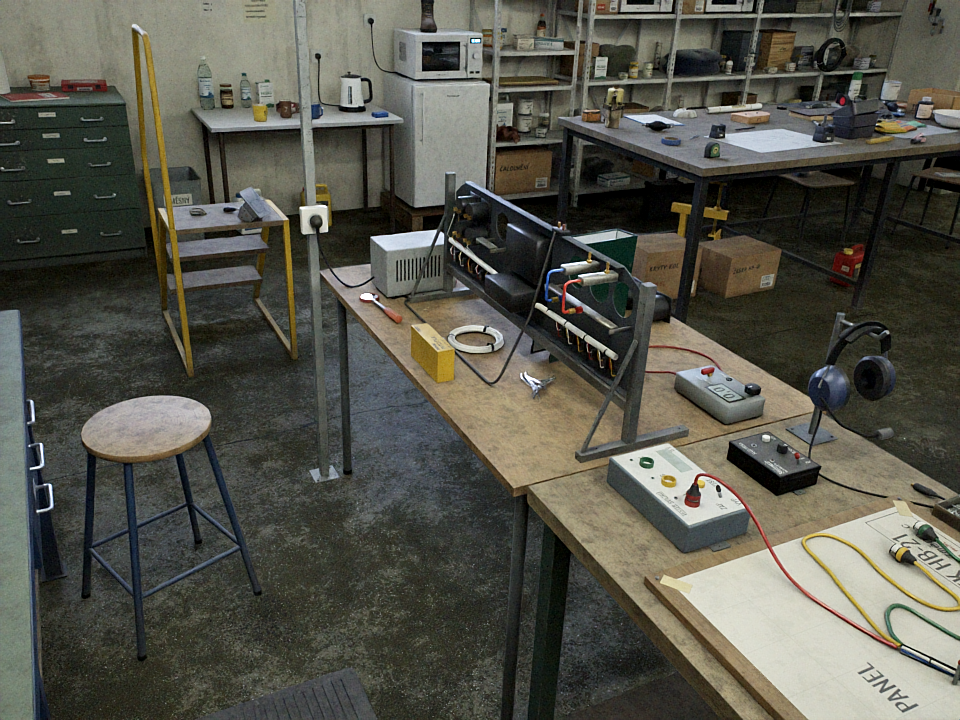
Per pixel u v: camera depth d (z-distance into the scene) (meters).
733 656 1.304
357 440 3.431
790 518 1.658
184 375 3.875
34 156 4.727
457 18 6.118
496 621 2.548
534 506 1.707
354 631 2.490
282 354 4.107
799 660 1.302
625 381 1.924
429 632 2.498
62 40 5.111
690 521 1.534
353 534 2.891
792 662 1.298
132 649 2.403
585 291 2.011
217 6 5.398
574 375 2.259
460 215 2.522
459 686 2.323
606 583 1.502
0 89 4.837
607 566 1.506
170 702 2.244
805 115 5.169
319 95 5.868
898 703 1.238
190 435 2.293
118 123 4.842
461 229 2.449
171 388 3.761
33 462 2.413
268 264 5.215
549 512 1.653
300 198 6.142
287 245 3.808
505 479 1.811
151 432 2.299
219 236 5.652
